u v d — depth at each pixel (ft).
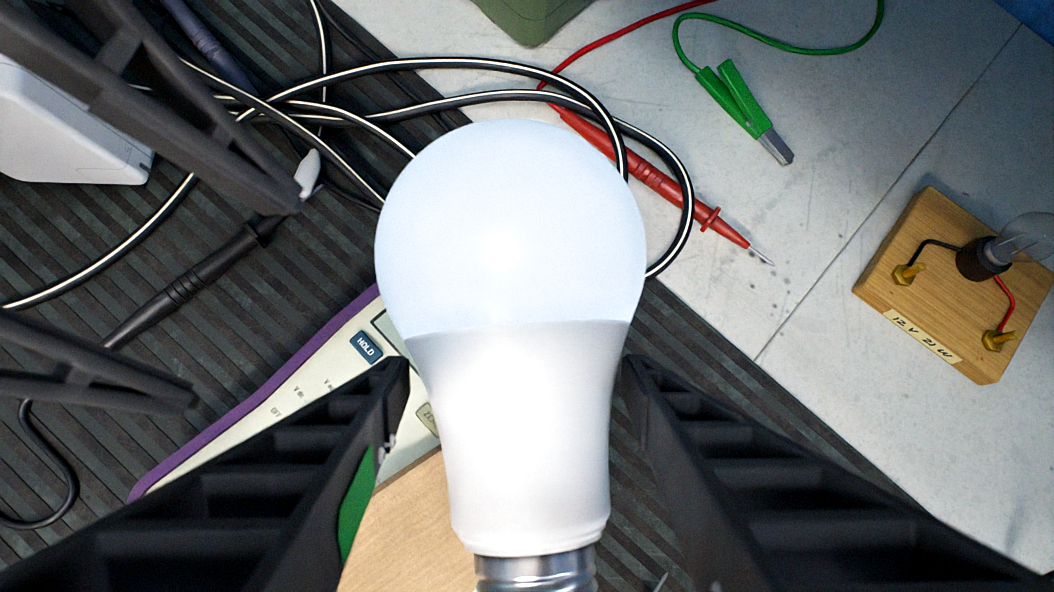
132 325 1.159
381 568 1.023
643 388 0.467
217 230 1.249
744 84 1.368
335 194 1.289
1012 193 1.447
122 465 1.136
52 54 0.299
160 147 0.350
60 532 1.102
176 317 1.204
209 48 1.293
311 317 1.227
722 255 1.346
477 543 0.468
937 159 1.450
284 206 0.375
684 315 1.297
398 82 1.346
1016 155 1.472
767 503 0.345
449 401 0.470
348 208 1.284
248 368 1.196
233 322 1.213
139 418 1.156
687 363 1.275
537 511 0.453
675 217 1.357
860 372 1.314
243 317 1.215
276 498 0.334
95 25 0.336
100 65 0.310
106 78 0.312
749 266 1.346
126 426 1.153
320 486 0.316
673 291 1.318
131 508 0.295
